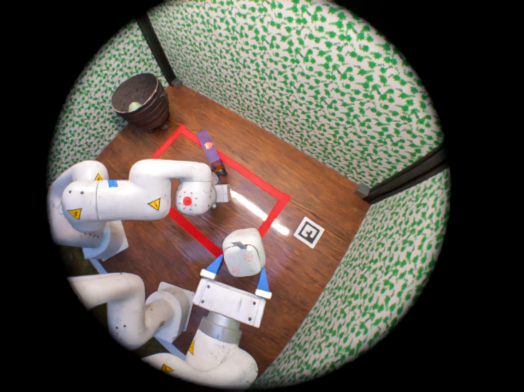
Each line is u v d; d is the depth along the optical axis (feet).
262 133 2.407
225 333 0.861
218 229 2.026
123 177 2.328
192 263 1.922
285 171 2.207
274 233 1.974
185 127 2.522
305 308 1.707
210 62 1.940
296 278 1.810
